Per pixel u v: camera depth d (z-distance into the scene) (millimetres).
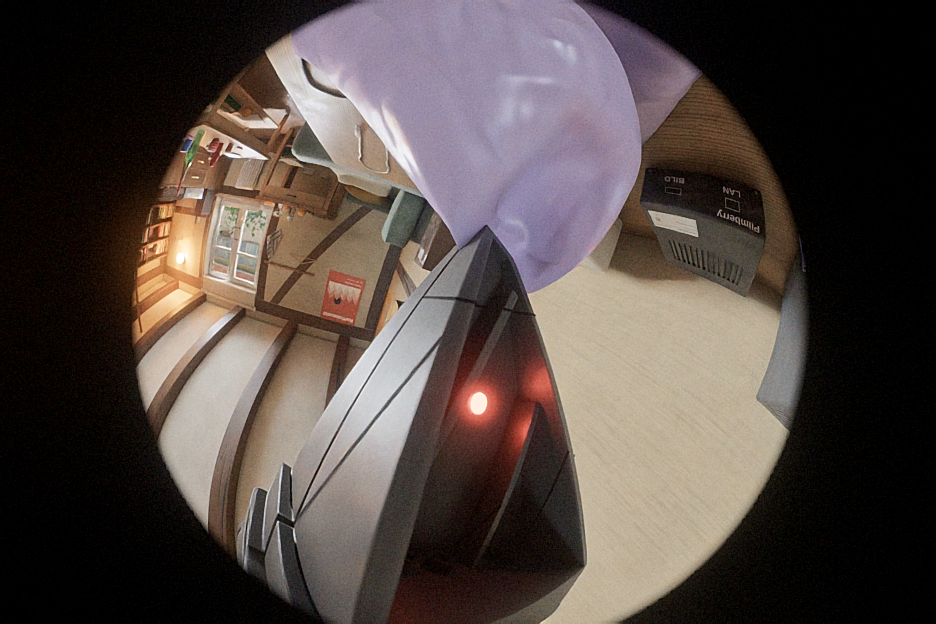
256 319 1975
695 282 183
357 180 1207
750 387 77
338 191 1937
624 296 291
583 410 306
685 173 85
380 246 2433
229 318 1451
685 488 108
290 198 1360
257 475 619
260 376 1250
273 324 2131
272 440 954
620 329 288
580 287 373
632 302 277
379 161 427
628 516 156
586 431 287
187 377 563
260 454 776
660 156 97
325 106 158
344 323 2598
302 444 1120
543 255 58
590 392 306
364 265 2441
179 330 702
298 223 1865
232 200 1255
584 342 342
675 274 214
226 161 781
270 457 823
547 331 421
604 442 253
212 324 1267
